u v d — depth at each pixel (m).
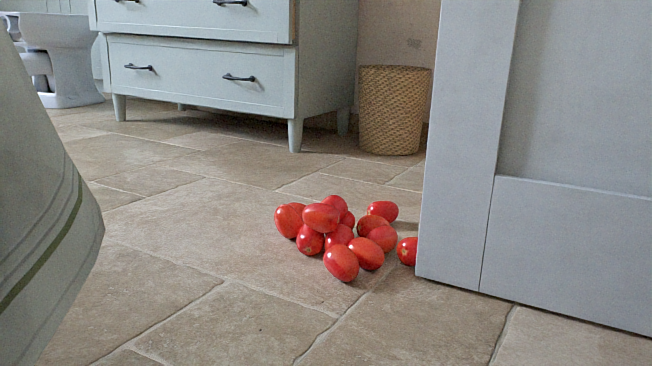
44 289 0.430
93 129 1.888
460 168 0.781
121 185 1.287
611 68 0.672
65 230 0.439
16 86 0.382
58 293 0.430
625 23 0.653
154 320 0.725
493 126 0.744
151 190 1.258
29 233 0.429
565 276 0.750
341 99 1.843
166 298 0.782
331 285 0.837
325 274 0.873
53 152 0.413
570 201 0.721
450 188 0.796
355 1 1.804
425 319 0.751
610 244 0.712
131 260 0.899
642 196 0.690
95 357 0.645
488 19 0.712
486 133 0.751
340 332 0.712
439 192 0.806
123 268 0.870
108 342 0.674
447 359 0.664
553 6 0.685
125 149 1.628
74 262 0.440
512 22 0.699
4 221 0.424
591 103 0.692
